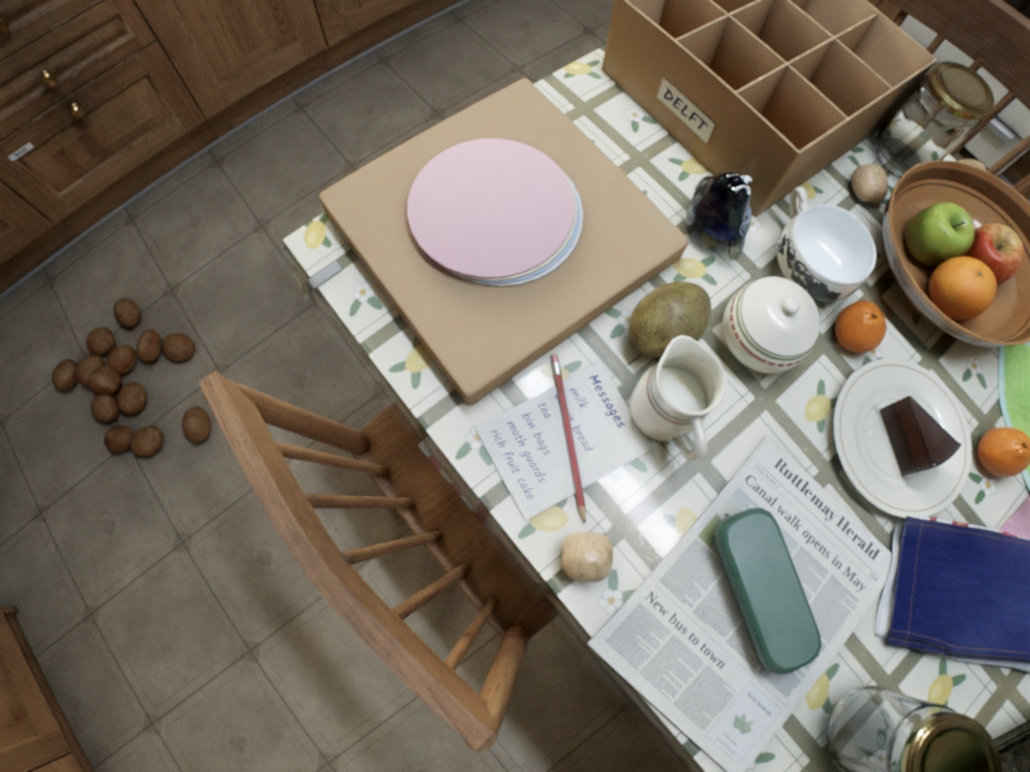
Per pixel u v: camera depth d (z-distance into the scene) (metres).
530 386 0.613
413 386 0.612
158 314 1.445
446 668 0.468
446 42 1.735
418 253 0.619
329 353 1.417
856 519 0.574
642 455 0.593
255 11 1.295
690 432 0.571
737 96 0.582
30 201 1.259
